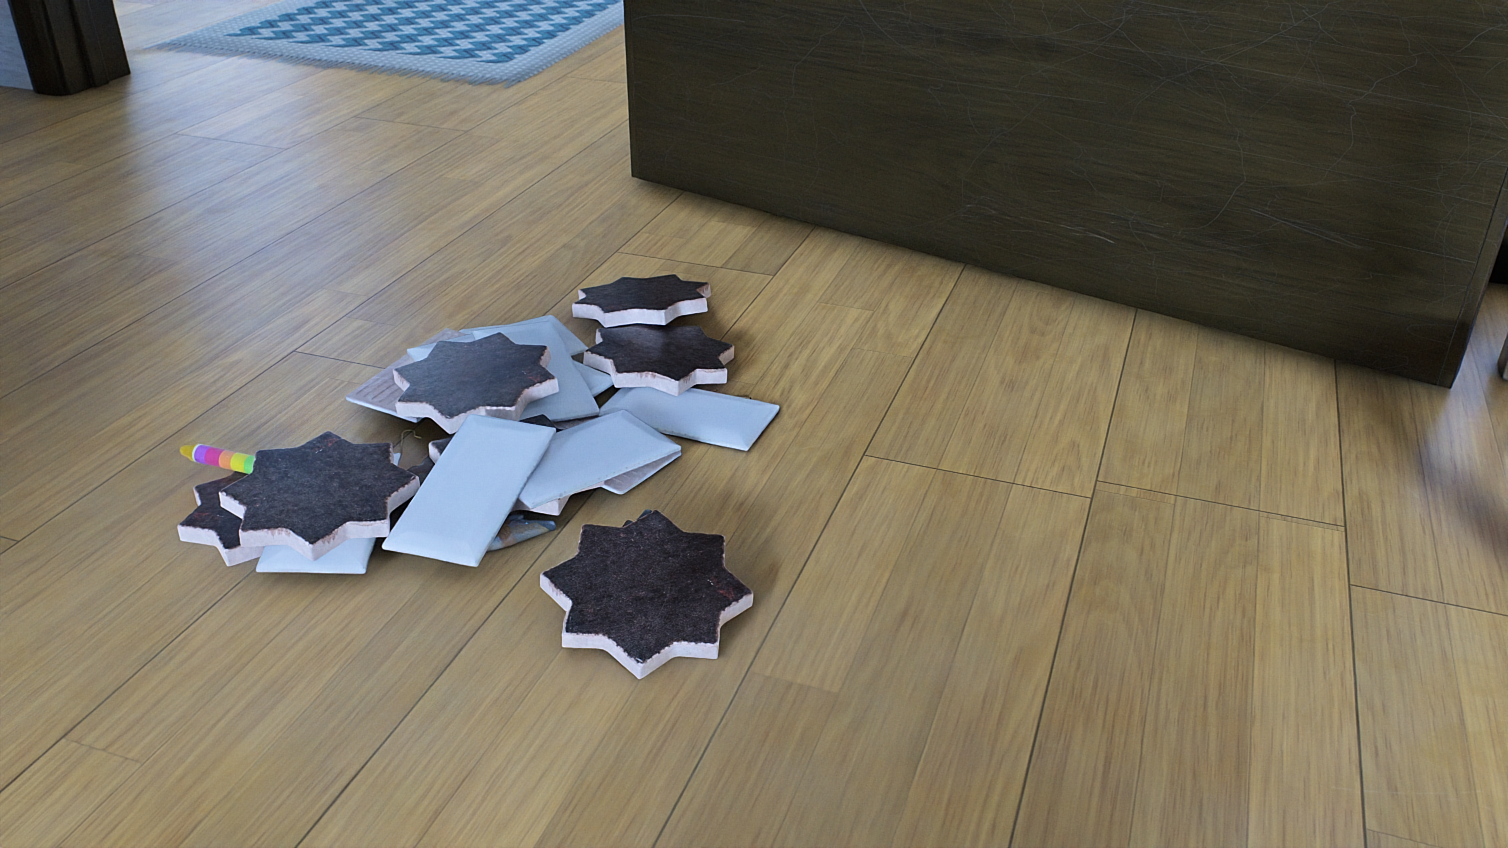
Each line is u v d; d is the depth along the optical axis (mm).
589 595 885
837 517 1015
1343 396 1184
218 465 1040
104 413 1150
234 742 803
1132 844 736
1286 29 1128
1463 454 1098
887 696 840
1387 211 1144
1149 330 1299
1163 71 1205
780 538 990
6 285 1382
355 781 775
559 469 1011
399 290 1375
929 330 1297
